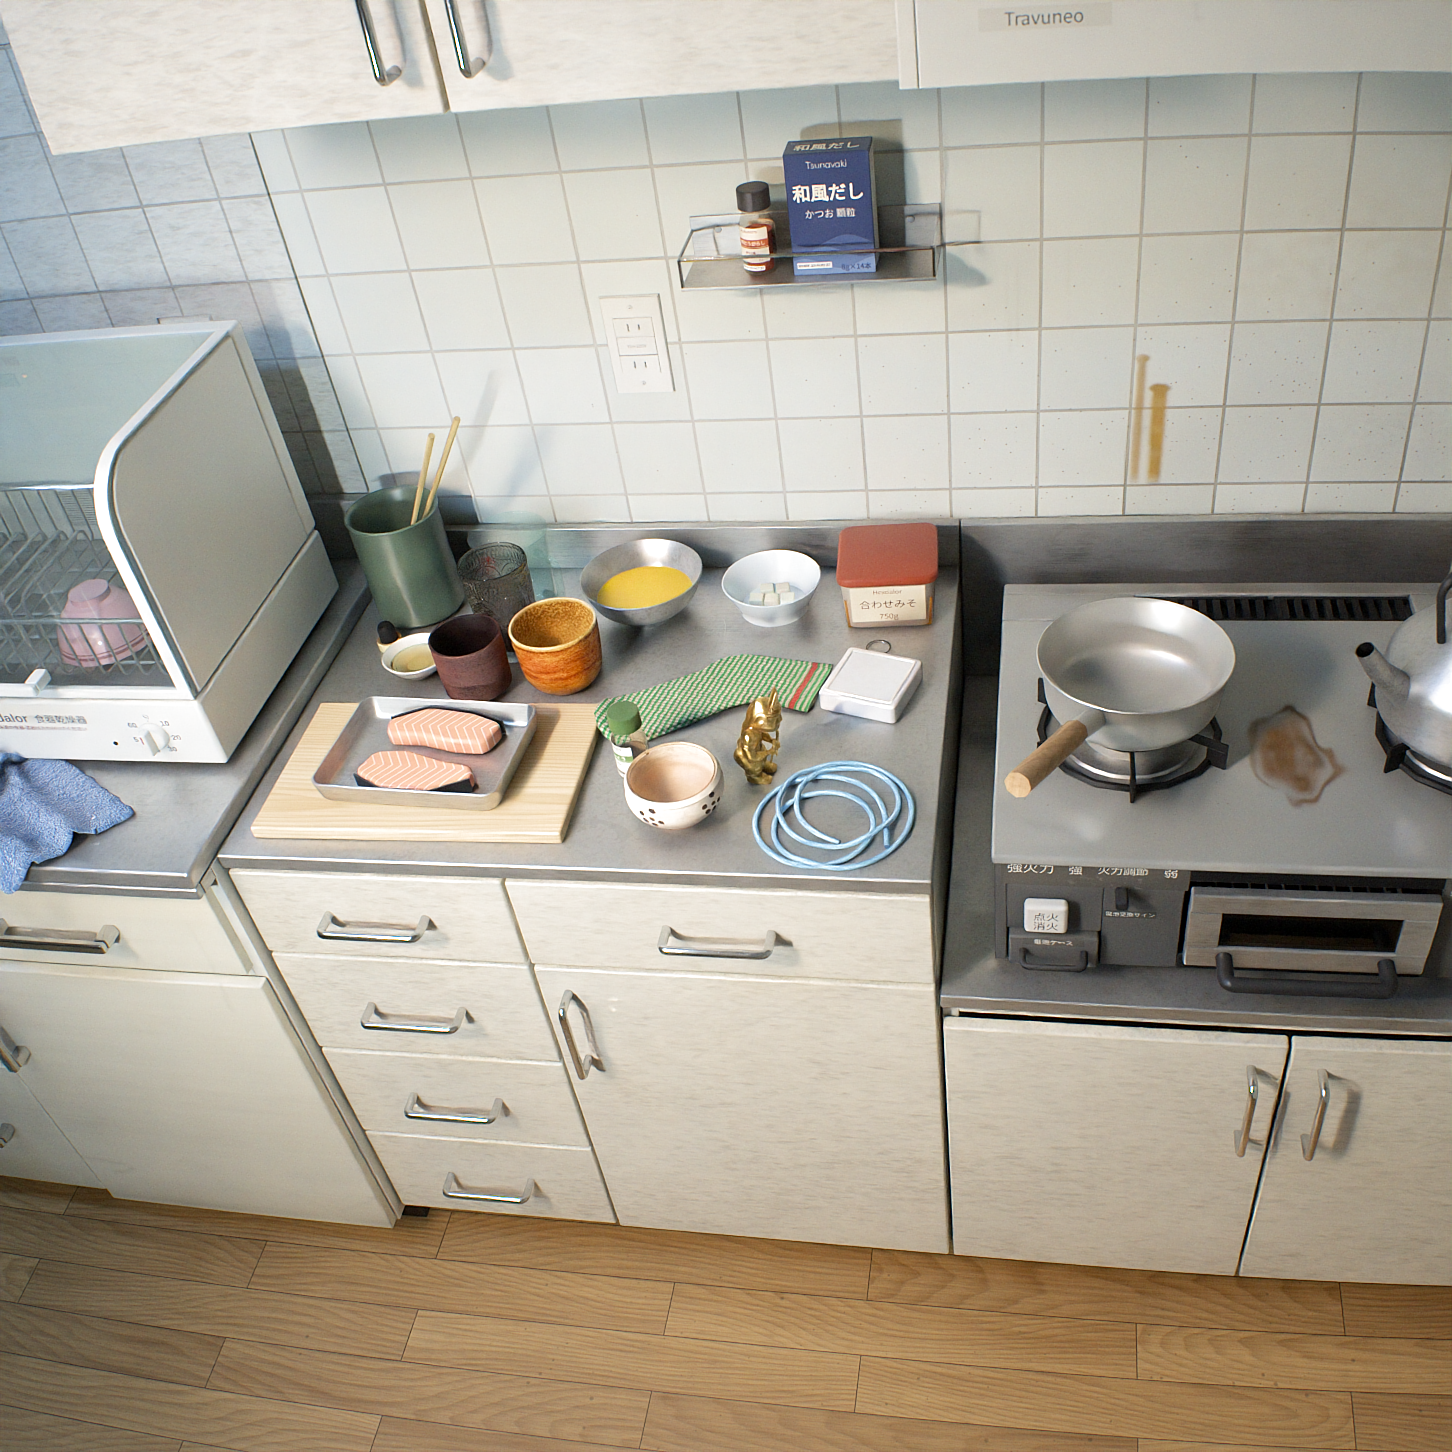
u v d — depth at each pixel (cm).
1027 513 169.5
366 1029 161.3
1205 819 136.2
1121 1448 168.9
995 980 147.0
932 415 162.8
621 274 157.3
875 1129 164.8
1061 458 163.9
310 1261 201.3
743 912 142.5
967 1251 179.9
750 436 168.4
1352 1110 148.4
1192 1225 167.9
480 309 162.9
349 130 151.0
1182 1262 173.8
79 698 153.8
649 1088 166.5
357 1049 171.6
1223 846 133.3
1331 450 157.8
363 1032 168.1
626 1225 189.4
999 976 147.4
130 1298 199.5
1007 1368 178.4
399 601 174.0
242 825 152.9
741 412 166.4
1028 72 87.3
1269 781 139.0
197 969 159.9
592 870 141.8
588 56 108.4
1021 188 144.1
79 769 160.4
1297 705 146.8
